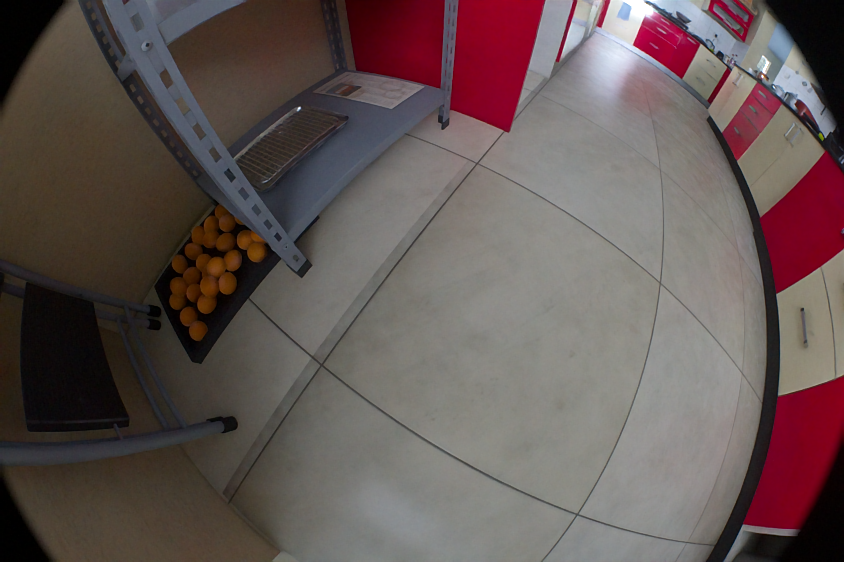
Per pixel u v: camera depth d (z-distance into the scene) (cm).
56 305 14.8
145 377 42.6
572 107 77.8
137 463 22.2
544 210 57.3
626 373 43.0
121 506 11.8
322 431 41.1
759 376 35.3
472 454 39.5
